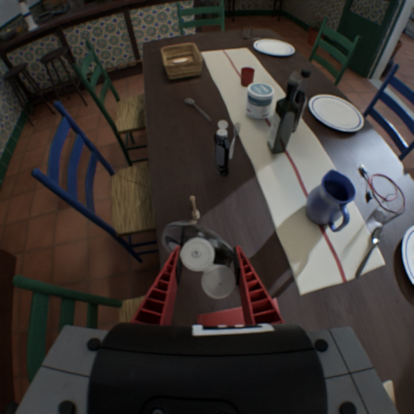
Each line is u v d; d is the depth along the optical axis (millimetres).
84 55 2064
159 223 652
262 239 616
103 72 1240
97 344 78
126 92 2292
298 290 543
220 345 62
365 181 697
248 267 169
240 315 500
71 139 1966
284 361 55
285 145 726
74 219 1531
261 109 808
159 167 752
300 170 725
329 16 2553
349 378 64
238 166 740
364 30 2000
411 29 3691
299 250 594
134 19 1883
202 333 68
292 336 64
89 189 874
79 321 1189
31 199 1644
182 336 66
